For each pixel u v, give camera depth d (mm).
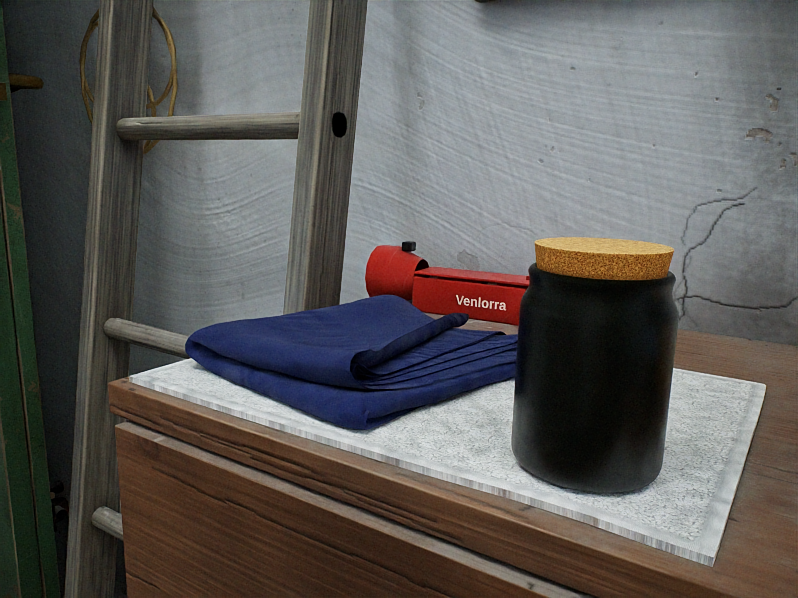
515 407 302
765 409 397
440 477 300
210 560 378
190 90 910
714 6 541
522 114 649
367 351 373
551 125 635
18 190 778
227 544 366
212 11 862
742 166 548
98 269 816
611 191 613
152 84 953
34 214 1198
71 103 1076
